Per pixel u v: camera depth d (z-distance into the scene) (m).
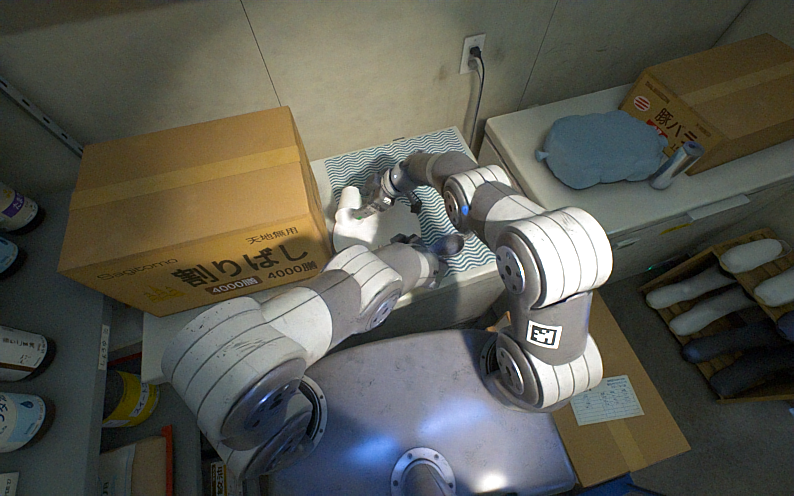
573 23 1.112
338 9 0.855
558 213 0.346
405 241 0.754
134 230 0.659
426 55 1.042
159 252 0.650
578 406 0.922
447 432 0.492
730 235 1.571
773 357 1.402
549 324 0.356
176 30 0.784
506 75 1.209
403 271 0.437
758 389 1.460
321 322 0.322
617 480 1.270
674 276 1.711
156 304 0.812
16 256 0.861
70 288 0.849
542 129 1.198
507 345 0.422
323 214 1.003
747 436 1.476
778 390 1.344
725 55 1.131
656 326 1.713
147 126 0.954
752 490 1.384
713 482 1.399
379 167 1.120
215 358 0.253
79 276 0.642
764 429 1.488
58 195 0.992
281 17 0.830
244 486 1.320
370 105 1.133
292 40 0.882
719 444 1.463
